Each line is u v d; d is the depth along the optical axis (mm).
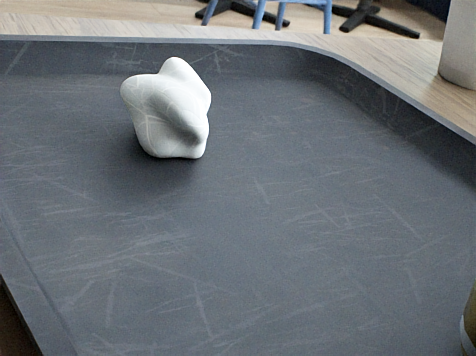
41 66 498
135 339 296
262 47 583
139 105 416
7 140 415
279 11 3404
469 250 410
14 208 359
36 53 496
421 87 645
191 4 3607
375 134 526
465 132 505
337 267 370
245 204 405
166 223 374
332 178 453
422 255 396
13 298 272
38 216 357
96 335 294
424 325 342
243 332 313
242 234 379
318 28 3680
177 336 303
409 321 343
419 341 331
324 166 465
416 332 337
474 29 644
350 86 573
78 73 510
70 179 392
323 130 514
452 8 661
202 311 320
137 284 327
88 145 428
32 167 395
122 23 636
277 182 435
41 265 325
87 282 321
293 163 460
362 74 569
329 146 493
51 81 495
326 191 437
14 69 489
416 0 4503
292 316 329
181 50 549
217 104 517
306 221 403
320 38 711
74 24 610
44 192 376
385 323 338
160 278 334
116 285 323
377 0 4412
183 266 345
